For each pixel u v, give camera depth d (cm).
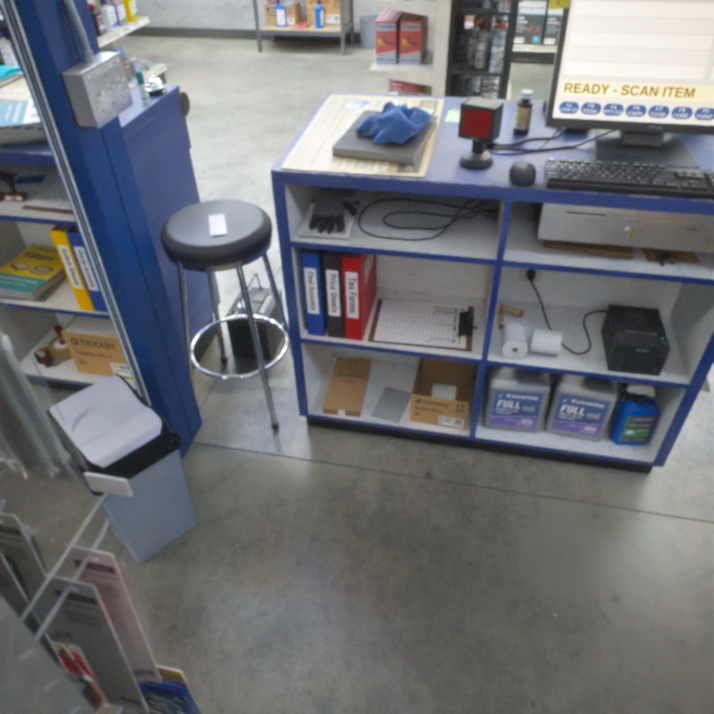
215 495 201.2
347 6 610.4
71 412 165.3
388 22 370.6
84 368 227.9
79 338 217.6
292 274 173.8
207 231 184.0
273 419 220.2
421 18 372.7
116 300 169.3
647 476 203.1
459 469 207.1
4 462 70.3
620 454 194.5
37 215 181.4
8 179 184.2
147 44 645.2
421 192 149.4
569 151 158.5
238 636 165.5
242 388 239.9
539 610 169.2
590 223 145.5
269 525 192.0
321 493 200.8
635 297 191.1
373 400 215.5
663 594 171.9
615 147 155.8
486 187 145.1
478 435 202.0
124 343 179.2
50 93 132.8
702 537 185.3
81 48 135.8
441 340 185.6
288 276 174.6
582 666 157.6
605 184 139.9
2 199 188.8
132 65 501.5
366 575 178.3
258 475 207.1
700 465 206.1
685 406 174.8
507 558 181.4
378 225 172.1
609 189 139.5
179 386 203.4
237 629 167.0
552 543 184.9
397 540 186.9
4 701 42.5
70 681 50.1
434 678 156.2
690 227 141.1
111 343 215.7
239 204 197.4
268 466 209.9
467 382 220.8
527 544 184.8
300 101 496.4
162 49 628.6
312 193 182.4
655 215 141.0
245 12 634.2
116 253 158.7
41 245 229.3
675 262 154.2
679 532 186.8
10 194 187.9
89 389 172.3
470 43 377.8
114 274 163.2
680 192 136.6
